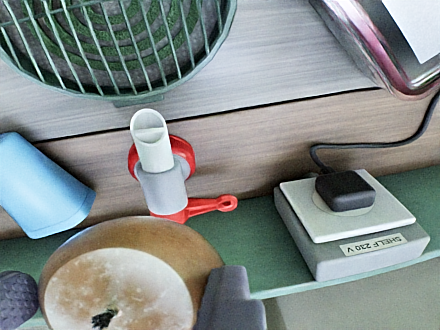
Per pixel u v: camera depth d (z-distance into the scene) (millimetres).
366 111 291
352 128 302
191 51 202
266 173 328
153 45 195
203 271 112
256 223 313
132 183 311
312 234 239
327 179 260
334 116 289
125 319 101
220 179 324
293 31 231
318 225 245
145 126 224
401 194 322
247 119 278
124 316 101
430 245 257
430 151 341
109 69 202
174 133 277
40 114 247
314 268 237
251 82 254
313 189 285
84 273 105
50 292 103
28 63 208
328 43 240
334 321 432
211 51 204
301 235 252
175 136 278
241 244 291
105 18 177
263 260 272
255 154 307
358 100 281
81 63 213
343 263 227
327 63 252
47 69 216
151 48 218
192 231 132
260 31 227
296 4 216
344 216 250
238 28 224
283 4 216
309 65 251
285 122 286
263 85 258
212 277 97
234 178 326
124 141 276
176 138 276
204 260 116
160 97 223
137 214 342
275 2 214
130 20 203
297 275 255
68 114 251
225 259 279
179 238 119
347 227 239
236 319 66
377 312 427
